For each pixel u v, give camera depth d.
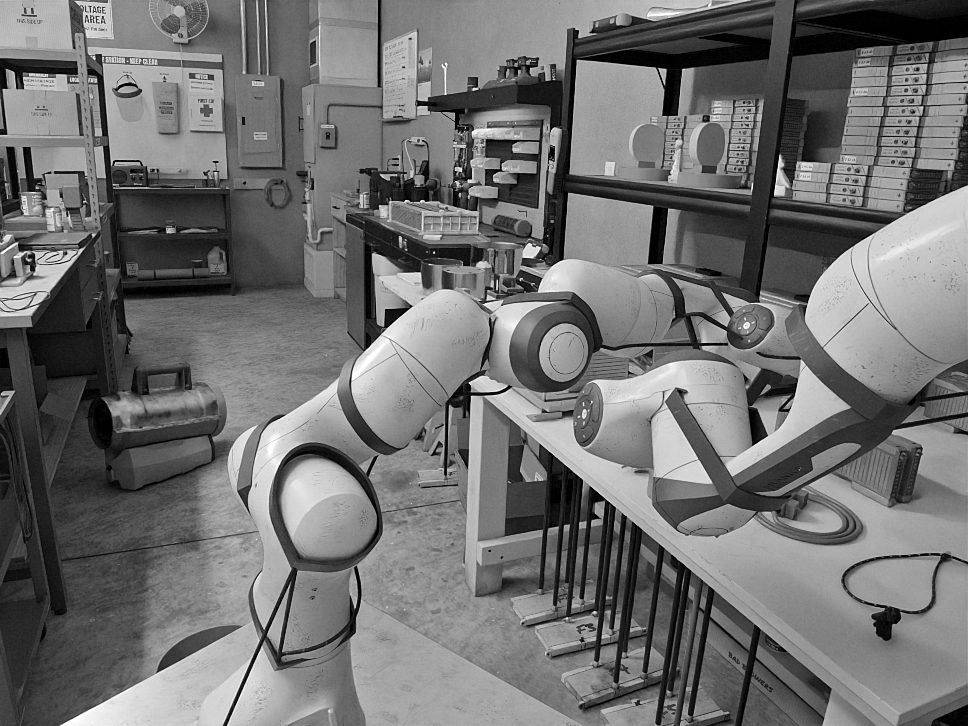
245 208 6.321
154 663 1.822
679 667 1.895
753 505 0.617
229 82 5.986
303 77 6.201
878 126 1.442
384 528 2.534
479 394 0.906
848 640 0.847
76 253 2.597
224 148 6.100
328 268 6.132
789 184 1.621
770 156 1.479
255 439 0.814
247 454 0.803
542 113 3.286
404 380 0.791
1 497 2.098
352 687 0.875
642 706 1.717
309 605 0.779
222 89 5.964
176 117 5.831
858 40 1.707
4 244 2.087
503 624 2.046
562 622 2.021
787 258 2.080
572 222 3.216
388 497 2.758
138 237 5.700
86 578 2.158
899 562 1.019
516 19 3.567
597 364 1.589
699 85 2.368
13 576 1.906
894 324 0.477
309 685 0.815
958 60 1.258
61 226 3.077
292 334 4.989
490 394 0.904
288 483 0.726
